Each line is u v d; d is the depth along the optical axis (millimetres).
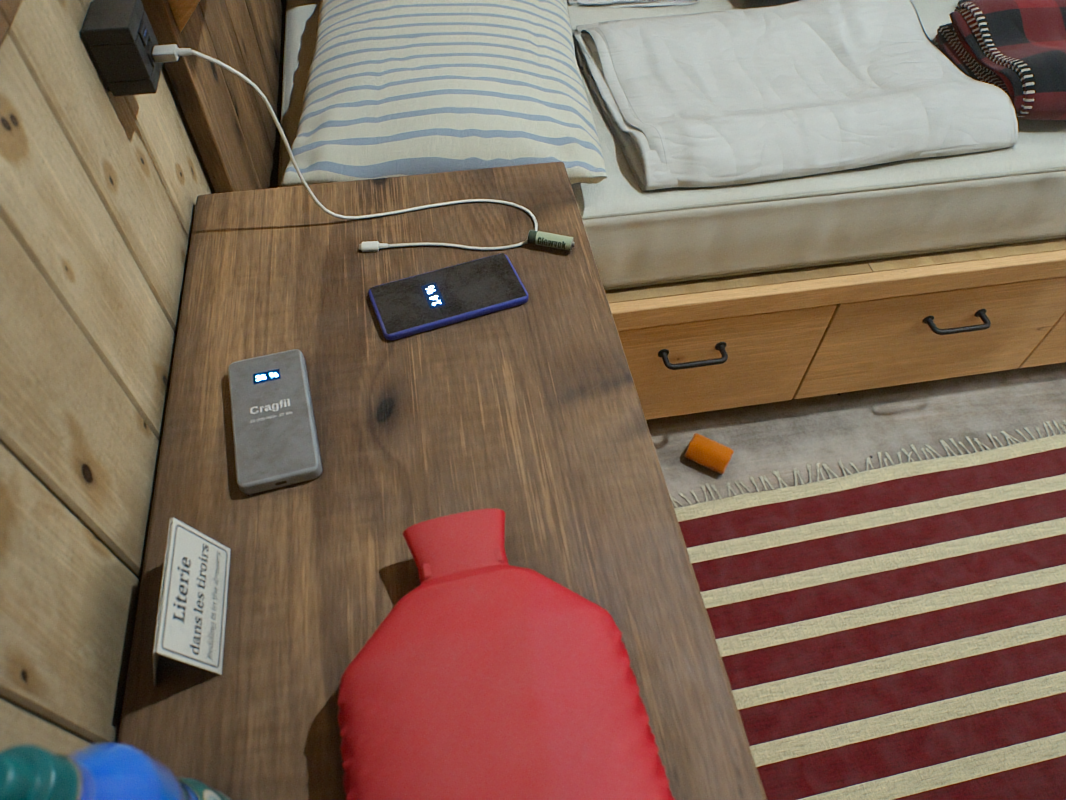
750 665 1323
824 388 1576
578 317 763
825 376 1540
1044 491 1549
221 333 741
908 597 1405
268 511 625
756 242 1245
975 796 1207
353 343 736
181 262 802
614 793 447
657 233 1190
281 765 511
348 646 560
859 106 1211
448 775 447
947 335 1500
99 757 357
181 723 525
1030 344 1583
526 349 737
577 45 1393
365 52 1137
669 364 1356
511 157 1072
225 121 954
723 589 1407
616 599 586
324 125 1069
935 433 1639
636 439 676
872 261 1348
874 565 1442
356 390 702
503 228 842
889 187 1206
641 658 559
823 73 1361
